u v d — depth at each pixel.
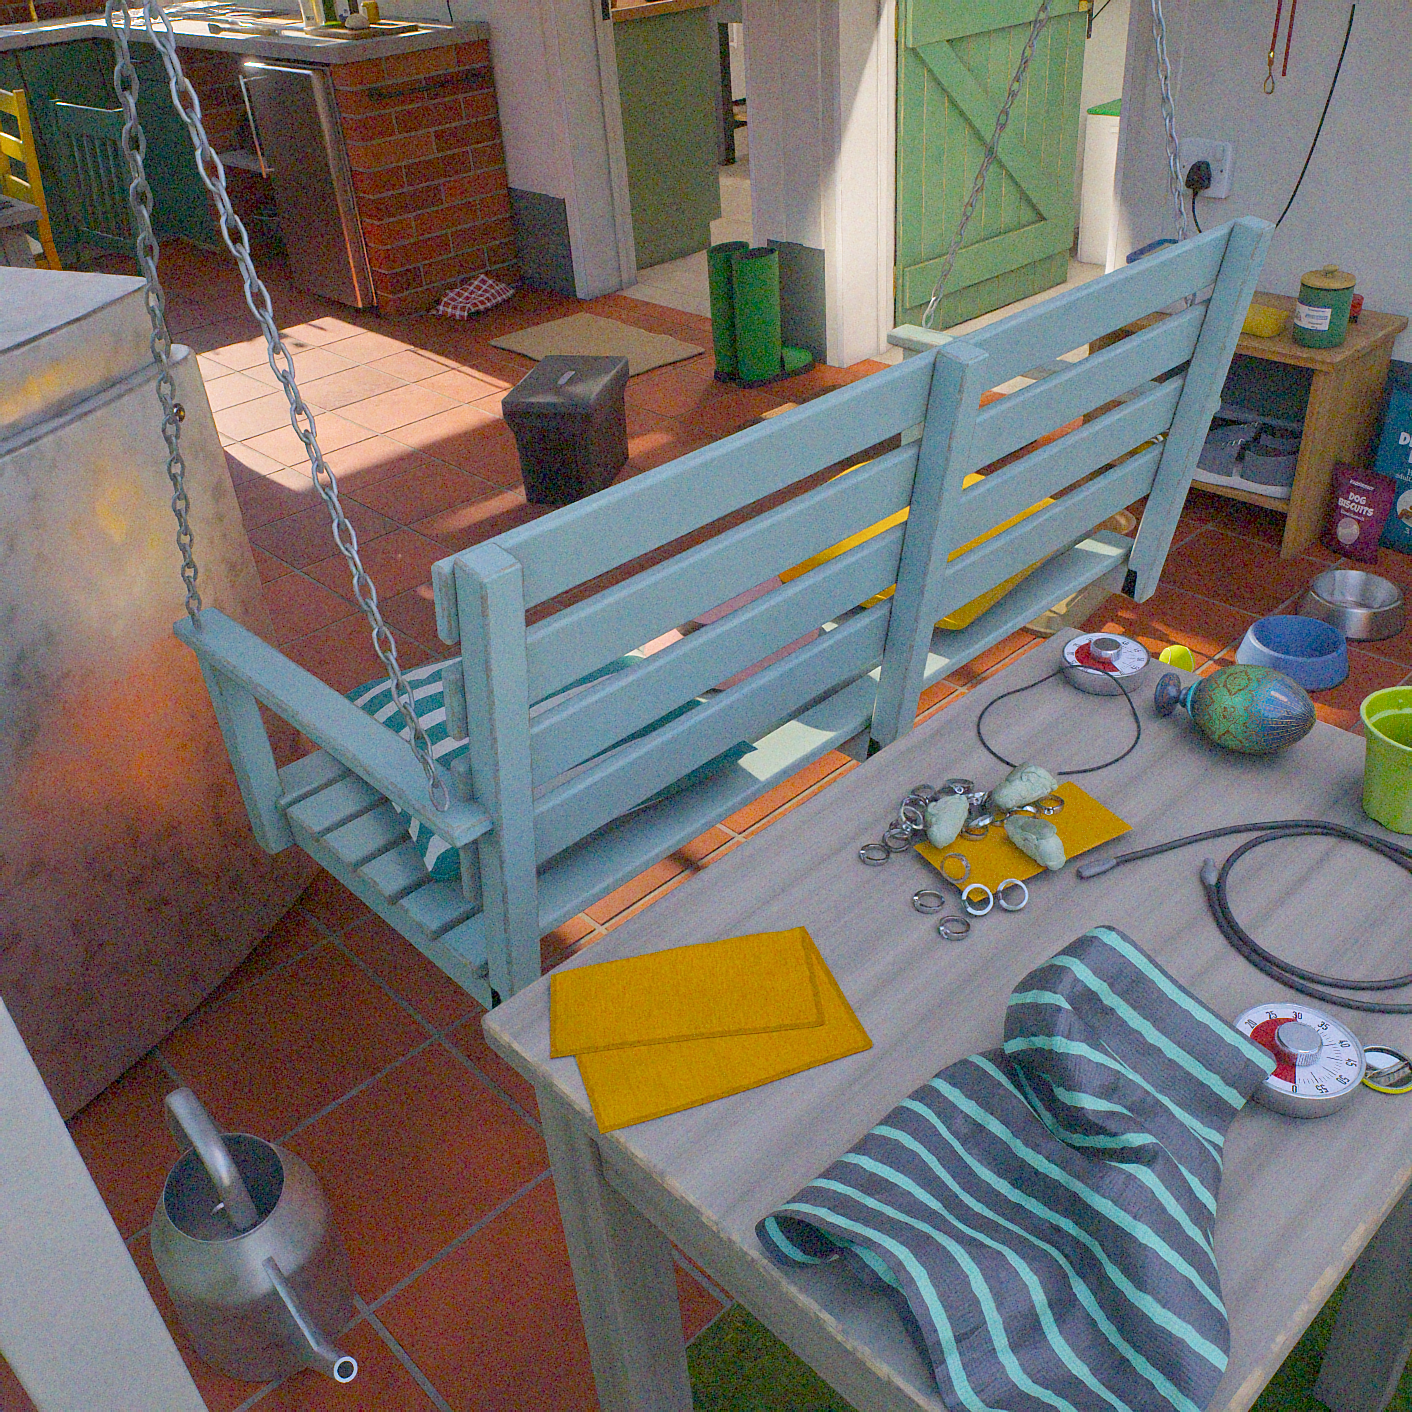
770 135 3.897
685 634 1.789
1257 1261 0.727
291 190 4.831
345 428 3.952
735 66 7.864
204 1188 1.595
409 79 4.511
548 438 3.311
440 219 4.774
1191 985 0.898
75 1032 1.748
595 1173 0.944
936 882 1.001
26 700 1.577
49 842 1.648
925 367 1.358
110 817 1.723
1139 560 1.997
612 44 4.555
